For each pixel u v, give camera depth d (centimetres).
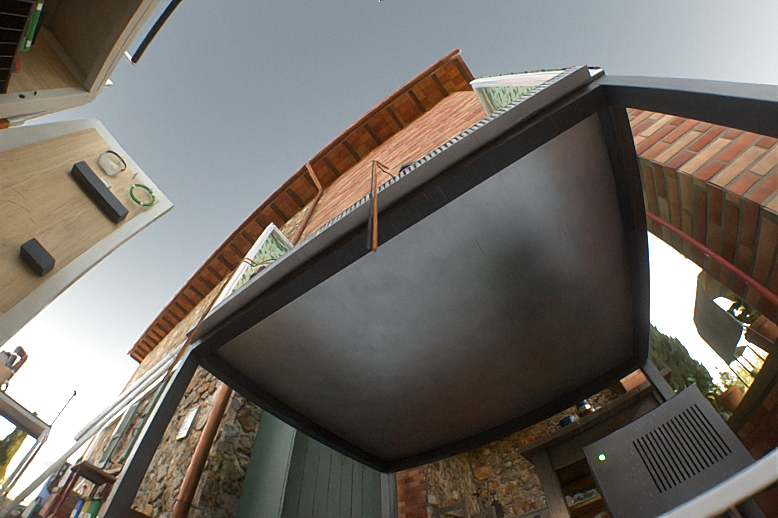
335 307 73.2
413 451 119.1
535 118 49.0
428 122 405.2
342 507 130.8
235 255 657.2
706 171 64.0
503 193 58.8
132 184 139.9
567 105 45.2
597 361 91.4
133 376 741.5
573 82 45.5
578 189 58.2
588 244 65.5
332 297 71.6
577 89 47.3
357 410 98.4
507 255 66.6
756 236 50.0
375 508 147.7
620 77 40.0
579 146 53.3
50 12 95.5
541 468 104.5
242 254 651.4
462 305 73.9
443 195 54.3
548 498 92.6
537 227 63.0
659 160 81.9
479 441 108.9
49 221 86.8
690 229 80.0
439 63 456.2
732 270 57.4
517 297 73.2
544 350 85.2
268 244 153.0
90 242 102.9
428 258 66.5
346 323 76.0
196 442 158.3
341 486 140.7
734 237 58.8
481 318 76.5
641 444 38.7
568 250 66.3
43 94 93.8
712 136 68.4
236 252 643.1
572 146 53.3
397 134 499.7
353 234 60.5
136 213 134.9
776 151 46.5
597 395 339.4
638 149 93.4
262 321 75.6
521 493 310.1
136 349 847.5
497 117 49.6
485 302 73.6
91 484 256.4
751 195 48.4
